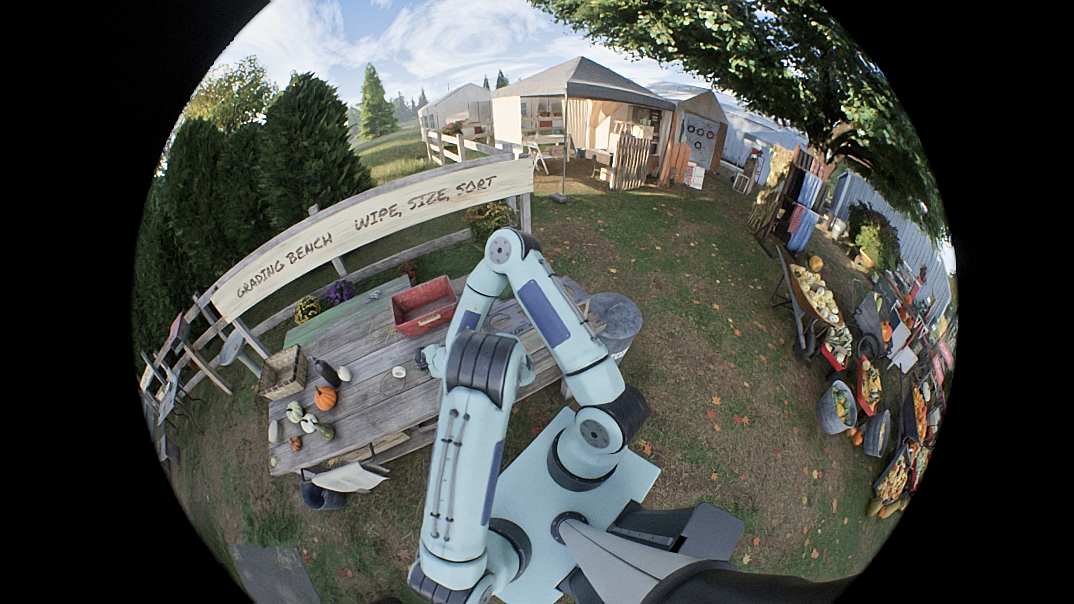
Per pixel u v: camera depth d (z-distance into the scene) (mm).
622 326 1517
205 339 1163
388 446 1170
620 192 4591
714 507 216
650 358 1951
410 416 822
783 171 2904
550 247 3075
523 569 338
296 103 1267
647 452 1431
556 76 3403
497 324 1145
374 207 832
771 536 769
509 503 480
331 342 1038
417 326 1052
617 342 1525
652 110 4352
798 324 1851
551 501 486
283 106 1143
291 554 518
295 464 576
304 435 680
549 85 3066
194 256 984
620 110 5818
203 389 1118
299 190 1940
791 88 1407
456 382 296
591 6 1765
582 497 491
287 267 706
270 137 1266
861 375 1173
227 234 1431
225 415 1089
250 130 1072
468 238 3107
